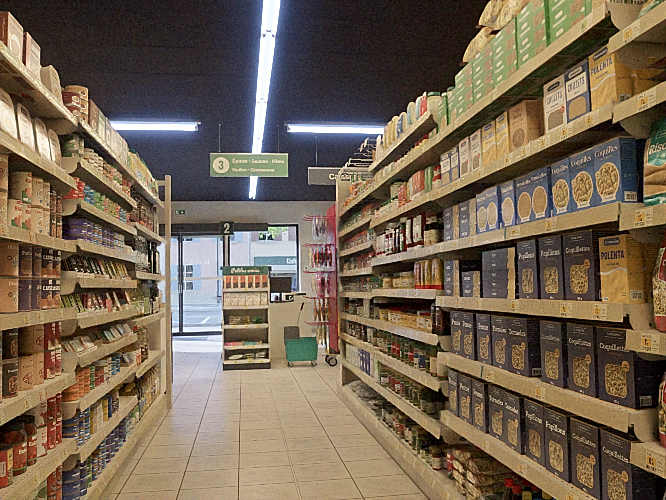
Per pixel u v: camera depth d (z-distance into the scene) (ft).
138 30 14.058
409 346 10.330
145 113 20.767
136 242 13.016
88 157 8.775
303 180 34.720
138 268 13.278
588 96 4.943
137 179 12.507
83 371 8.382
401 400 10.759
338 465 10.903
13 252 6.143
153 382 15.241
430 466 9.350
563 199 5.363
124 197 11.086
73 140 8.190
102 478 9.037
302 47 15.346
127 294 12.121
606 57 4.676
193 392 18.949
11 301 6.090
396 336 11.311
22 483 5.938
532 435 6.028
